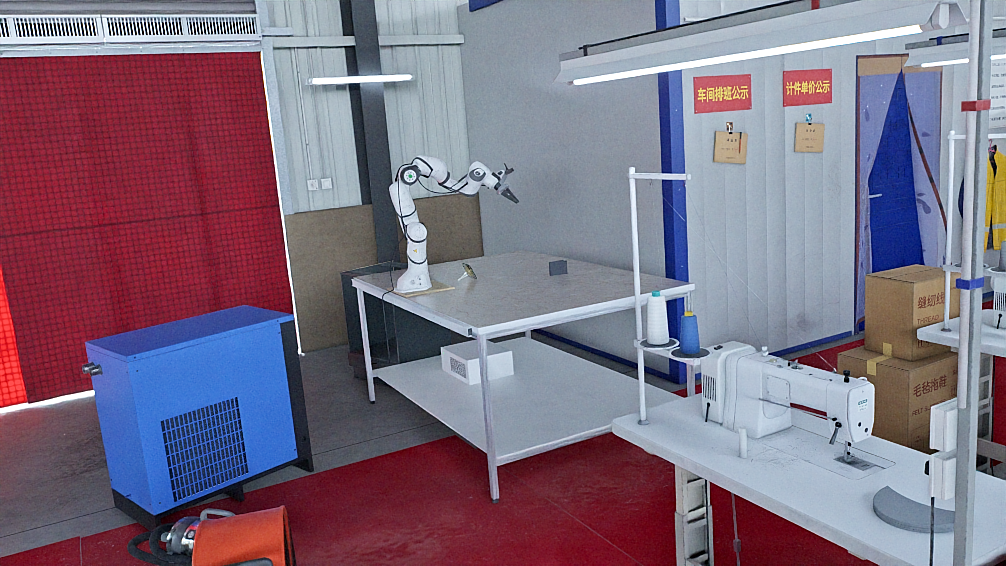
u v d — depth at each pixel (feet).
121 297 20.024
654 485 12.698
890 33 4.962
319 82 21.049
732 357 8.361
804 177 18.408
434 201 23.782
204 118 20.503
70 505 13.655
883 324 12.453
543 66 20.127
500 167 22.966
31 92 18.591
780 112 17.762
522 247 22.571
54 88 18.773
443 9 23.619
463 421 14.071
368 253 22.987
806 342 19.174
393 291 15.143
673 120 16.302
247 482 13.336
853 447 7.736
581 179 19.435
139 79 19.586
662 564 10.444
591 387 15.339
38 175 18.876
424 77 23.606
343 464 14.485
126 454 12.540
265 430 13.512
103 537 12.396
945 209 21.171
